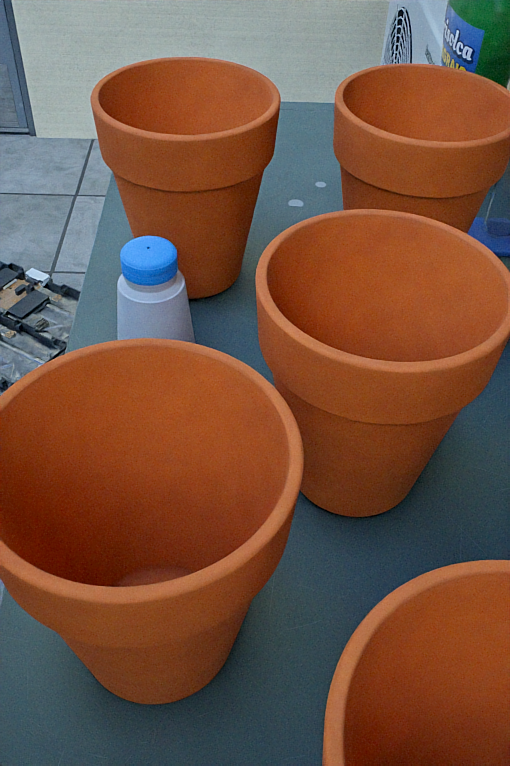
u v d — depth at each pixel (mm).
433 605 279
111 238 703
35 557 350
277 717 396
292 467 307
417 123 630
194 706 399
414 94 617
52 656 416
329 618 437
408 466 436
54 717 393
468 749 342
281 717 396
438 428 411
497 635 297
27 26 2397
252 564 284
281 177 792
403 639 280
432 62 1729
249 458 364
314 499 483
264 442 347
